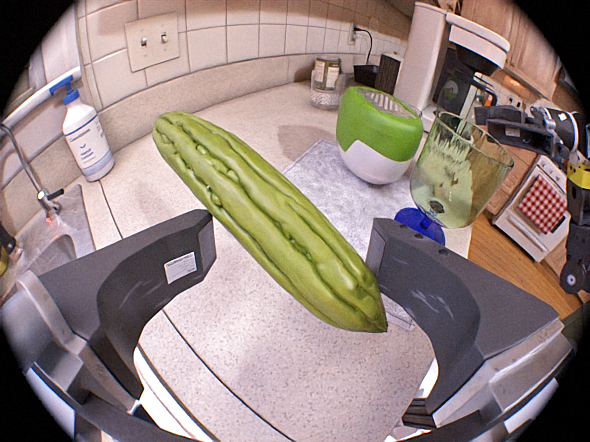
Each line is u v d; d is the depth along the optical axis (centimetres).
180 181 29.8
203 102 46.8
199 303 18.9
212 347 16.4
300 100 53.5
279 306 19.5
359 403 13.8
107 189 28.1
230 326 17.8
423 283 6.5
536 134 12.9
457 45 32.0
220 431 11.5
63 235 21.3
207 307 18.7
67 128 20.0
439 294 5.8
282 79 61.6
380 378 15.2
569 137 9.4
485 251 138.3
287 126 42.2
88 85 23.0
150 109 37.0
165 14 25.1
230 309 18.9
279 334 17.8
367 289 7.8
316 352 16.9
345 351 17.0
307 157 34.4
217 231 24.5
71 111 19.6
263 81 56.8
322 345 17.3
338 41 69.6
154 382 12.9
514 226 134.5
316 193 29.0
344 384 15.0
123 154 34.9
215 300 19.3
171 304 18.4
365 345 17.3
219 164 8.6
